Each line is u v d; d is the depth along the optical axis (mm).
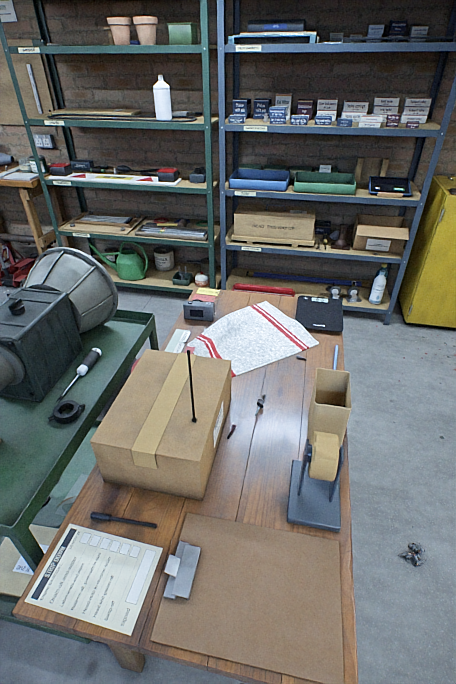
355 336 2612
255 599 703
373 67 2247
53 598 708
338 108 2400
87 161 2766
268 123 2201
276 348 1286
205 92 2115
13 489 861
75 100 2699
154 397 915
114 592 715
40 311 1048
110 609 693
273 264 3109
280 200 2803
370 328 2685
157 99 2237
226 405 1030
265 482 895
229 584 723
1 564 1301
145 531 806
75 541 790
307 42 2022
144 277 3052
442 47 1806
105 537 796
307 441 785
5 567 1293
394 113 2180
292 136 2543
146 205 3042
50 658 1242
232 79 2429
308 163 2619
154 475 838
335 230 2807
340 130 2088
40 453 937
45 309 1049
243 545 779
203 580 728
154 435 824
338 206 2741
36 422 1015
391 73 2246
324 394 1035
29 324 992
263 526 813
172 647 650
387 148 2471
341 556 764
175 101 2569
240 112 2330
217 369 994
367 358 2427
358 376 2295
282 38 2035
